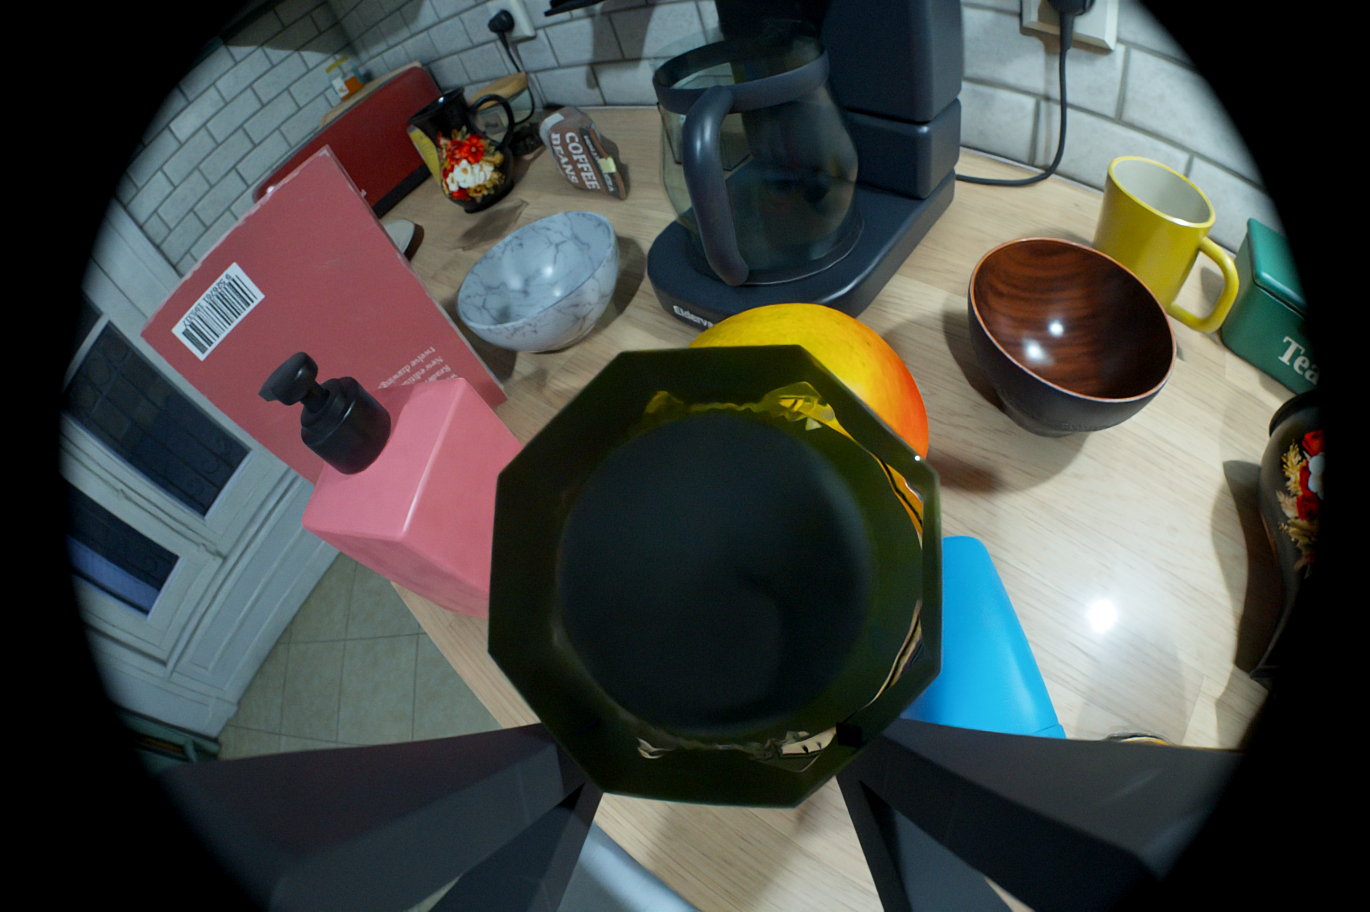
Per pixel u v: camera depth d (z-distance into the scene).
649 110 0.642
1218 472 0.211
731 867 0.192
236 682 1.338
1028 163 0.392
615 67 0.617
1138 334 0.221
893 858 0.054
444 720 1.178
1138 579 0.204
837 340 0.194
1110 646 0.194
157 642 1.063
